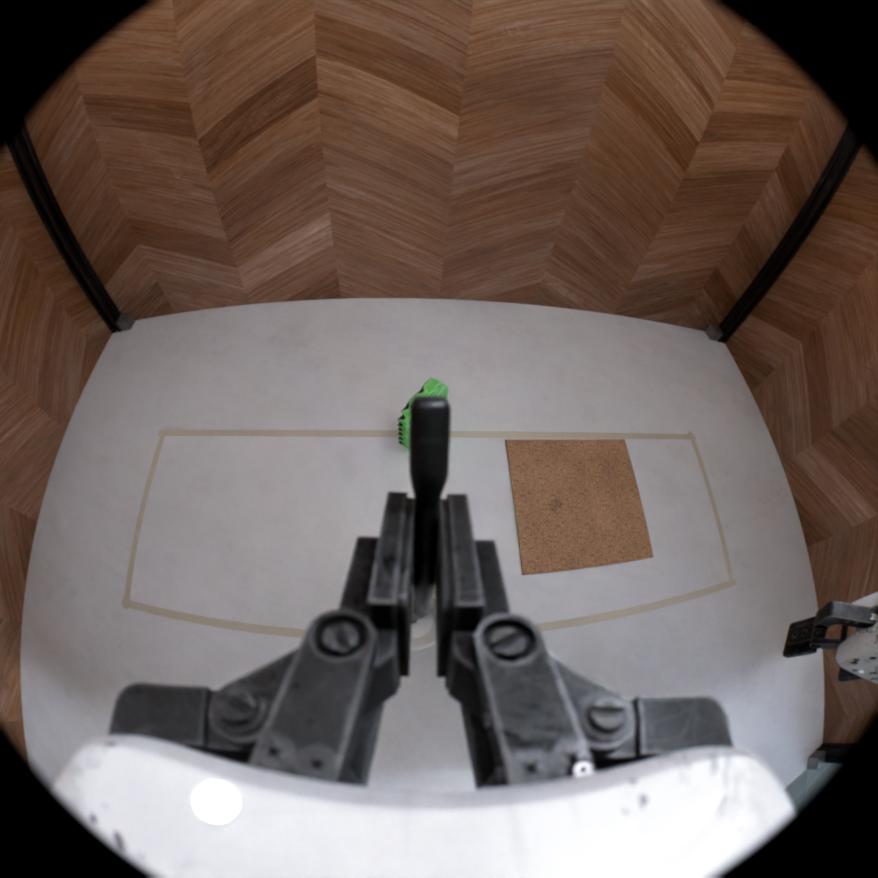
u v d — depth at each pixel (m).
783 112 0.276
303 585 0.499
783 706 0.380
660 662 0.460
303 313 0.774
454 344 0.753
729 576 0.534
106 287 0.633
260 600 0.479
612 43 0.291
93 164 0.357
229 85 0.335
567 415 0.685
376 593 0.060
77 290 0.559
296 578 0.503
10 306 0.356
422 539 0.088
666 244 0.651
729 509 0.606
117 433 0.588
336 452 0.611
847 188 0.306
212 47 0.262
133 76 0.246
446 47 0.334
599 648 0.475
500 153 0.509
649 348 0.813
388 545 0.072
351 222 0.628
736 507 0.609
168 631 0.429
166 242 0.581
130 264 0.600
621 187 0.545
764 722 0.371
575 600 0.514
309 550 0.526
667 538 0.571
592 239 0.666
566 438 0.659
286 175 0.517
